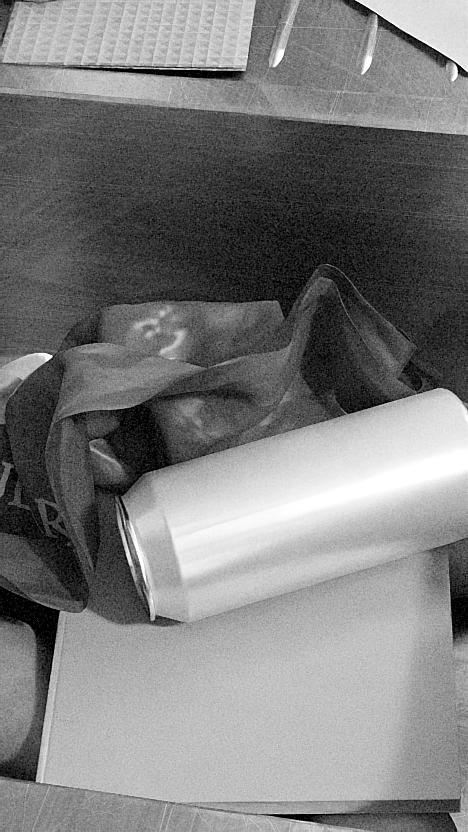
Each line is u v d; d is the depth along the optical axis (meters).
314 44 0.909
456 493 0.742
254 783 0.706
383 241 0.895
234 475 0.735
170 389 0.725
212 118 0.867
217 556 0.725
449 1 0.927
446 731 0.716
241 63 0.892
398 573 0.775
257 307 0.845
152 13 0.927
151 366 0.753
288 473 0.734
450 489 0.741
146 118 0.874
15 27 0.924
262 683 0.740
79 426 0.756
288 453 0.741
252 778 0.708
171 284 0.939
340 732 0.720
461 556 0.838
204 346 0.841
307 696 0.733
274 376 0.743
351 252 0.903
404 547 0.750
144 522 0.728
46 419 0.776
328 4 0.935
